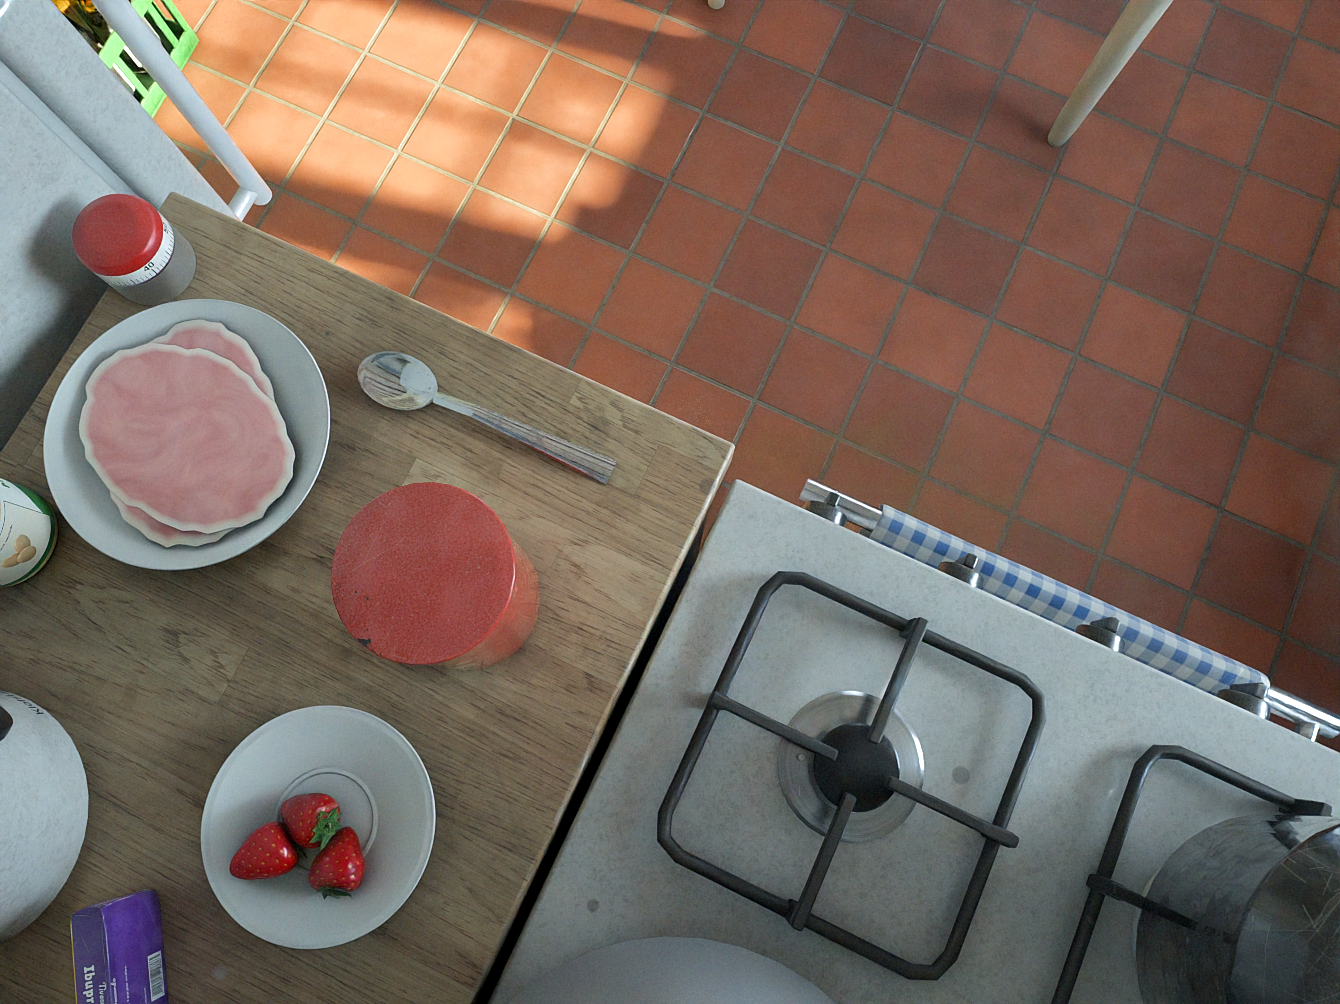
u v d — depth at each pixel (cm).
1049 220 171.4
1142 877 63.1
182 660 64.1
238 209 91.1
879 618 65.4
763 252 170.0
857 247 170.2
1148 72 178.2
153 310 67.6
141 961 57.4
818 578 67.5
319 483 66.9
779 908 61.1
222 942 60.2
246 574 65.4
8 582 63.7
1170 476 160.9
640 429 67.7
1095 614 79.8
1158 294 168.3
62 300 70.6
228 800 60.6
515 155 174.3
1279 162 174.0
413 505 53.2
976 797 64.3
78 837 59.8
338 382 68.5
